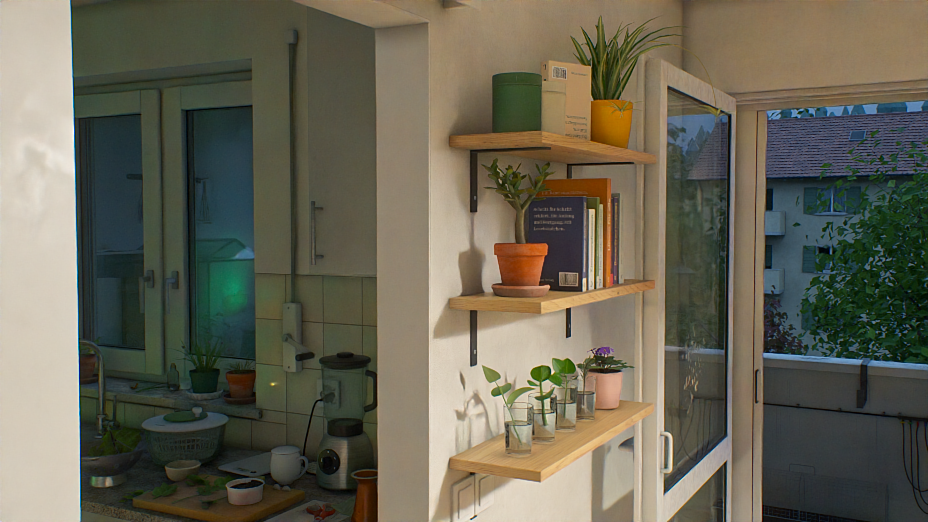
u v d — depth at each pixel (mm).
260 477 2487
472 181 1838
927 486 4433
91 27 3279
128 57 3195
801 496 4714
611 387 2226
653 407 2317
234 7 2951
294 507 2390
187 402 3097
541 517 2198
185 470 2586
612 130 2151
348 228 2360
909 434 4460
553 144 1712
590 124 2091
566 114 2043
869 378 4535
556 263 1940
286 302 2873
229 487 2391
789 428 4728
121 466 2685
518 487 2077
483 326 1906
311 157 2409
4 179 882
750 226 3425
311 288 2846
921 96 3137
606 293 1988
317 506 2364
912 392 4446
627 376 2756
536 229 1960
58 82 932
